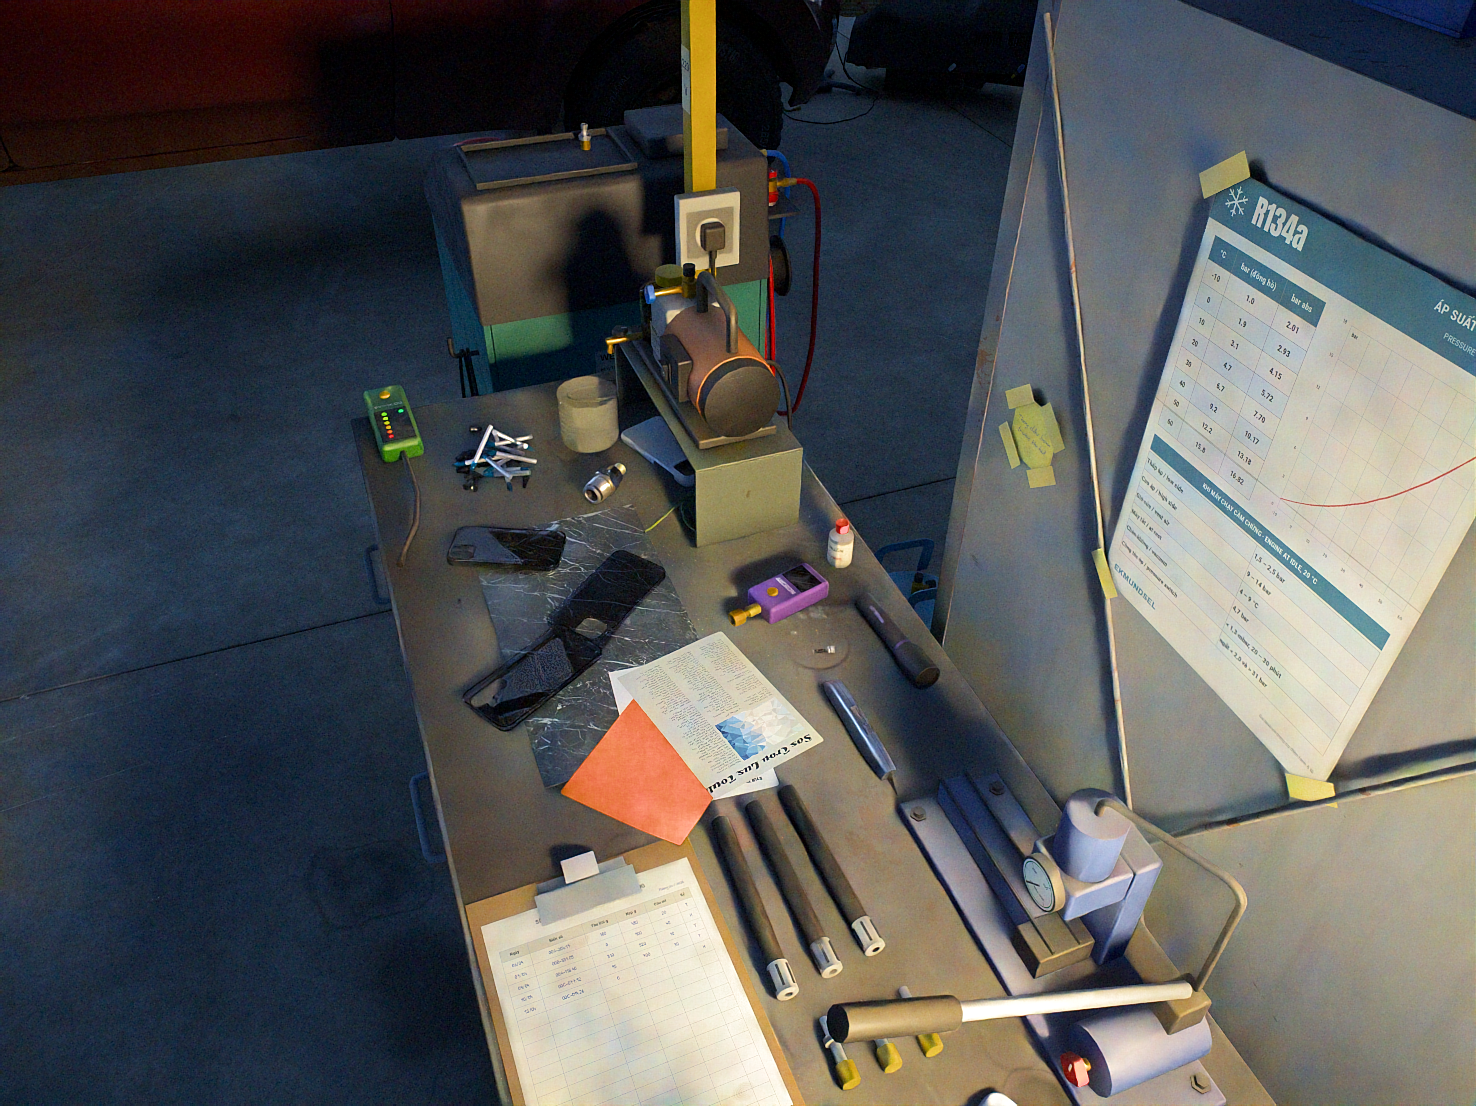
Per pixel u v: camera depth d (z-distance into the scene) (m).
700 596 1.441
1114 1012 0.953
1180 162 0.917
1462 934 0.828
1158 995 0.892
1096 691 1.208
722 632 1.390
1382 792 0.854
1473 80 0.740
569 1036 0.997
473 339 2.165
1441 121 0.702
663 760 1.234
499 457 1.637
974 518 1.374
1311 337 0.824
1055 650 1.267
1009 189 1.148
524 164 1.957
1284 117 0.812
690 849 1.147
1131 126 0.962
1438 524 0.760
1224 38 0.847
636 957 1.055
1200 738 1.060
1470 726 0.781
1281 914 1.010
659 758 1.236
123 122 3.327
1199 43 0.871
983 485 1.335
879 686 1.325
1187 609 1.024
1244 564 0.942
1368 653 0.840
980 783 1.201
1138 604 1.091
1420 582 0.784
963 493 1.383
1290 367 0.848
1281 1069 1.061
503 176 1.916
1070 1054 0.946
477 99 3.686
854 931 1.066
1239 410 0.908
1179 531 1.010
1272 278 0.846
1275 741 0.954
